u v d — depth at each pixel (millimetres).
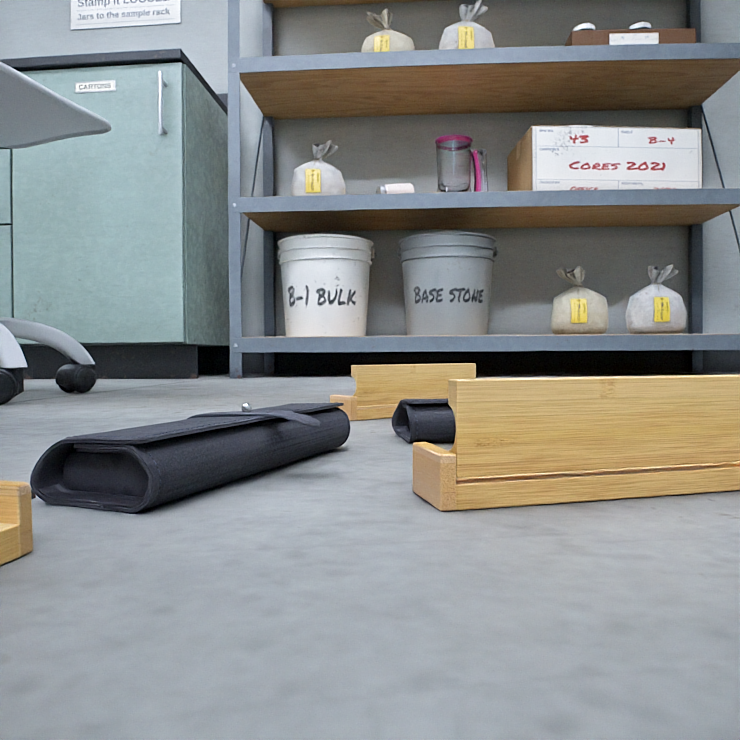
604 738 111
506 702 123
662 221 2122
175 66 1745
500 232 2252
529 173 1871
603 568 201
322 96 2082
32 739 111
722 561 205
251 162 2307
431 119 2257
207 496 308
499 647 147
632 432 295
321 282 1911
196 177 1859
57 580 192
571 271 1987
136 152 1760
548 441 286
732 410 308
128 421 661
